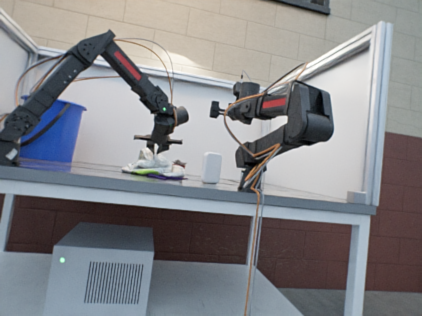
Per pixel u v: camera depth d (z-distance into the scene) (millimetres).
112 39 834
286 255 2040
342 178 1064
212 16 1993
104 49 821
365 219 889
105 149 1624
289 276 2039
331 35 2194
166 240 1864
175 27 1934
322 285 2092
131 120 1660
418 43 2371
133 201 748
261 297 1287
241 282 1434
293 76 1491
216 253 1931
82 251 974
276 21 2098
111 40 832
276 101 734
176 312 1069
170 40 1923
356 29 2246
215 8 2000
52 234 1720
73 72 789
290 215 838
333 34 2198
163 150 1058
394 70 2308
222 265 1656
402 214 2268
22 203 1692
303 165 1347
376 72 910
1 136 685
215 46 1989
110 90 1643
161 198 764
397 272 2236
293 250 2053
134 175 946
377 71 909
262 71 2057
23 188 697
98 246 1004
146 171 998
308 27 2153
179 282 1344
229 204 801
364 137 924
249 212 812
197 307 1126
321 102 673
